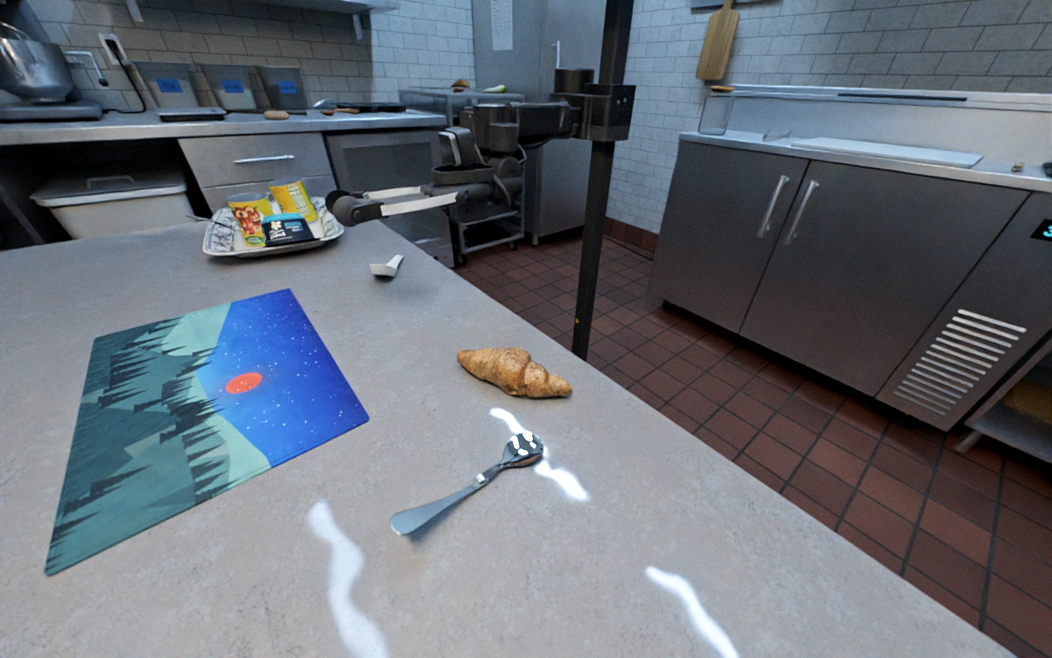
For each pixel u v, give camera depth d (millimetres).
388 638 267
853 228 1215
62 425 415
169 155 1796
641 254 2731
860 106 1316
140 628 268
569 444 413
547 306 2067
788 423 1397
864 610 289
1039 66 1276
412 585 295
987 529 1078
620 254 2720
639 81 2388
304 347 541
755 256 1481
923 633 278
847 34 1602
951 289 1090
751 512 353
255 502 348
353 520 336
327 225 913
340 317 615
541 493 364
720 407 1456
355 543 320
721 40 1911
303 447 397
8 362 500
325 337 567
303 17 1880
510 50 2201
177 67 1689
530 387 452
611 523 341
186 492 351
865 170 1144
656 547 324
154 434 406
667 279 1840
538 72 2094
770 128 1544
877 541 1040
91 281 693
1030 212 936
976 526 1084
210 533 324
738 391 1535
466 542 323
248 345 541
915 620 285
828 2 1613
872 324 1265
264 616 275
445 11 2268
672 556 318
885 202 1135
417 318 619
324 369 502
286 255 815
